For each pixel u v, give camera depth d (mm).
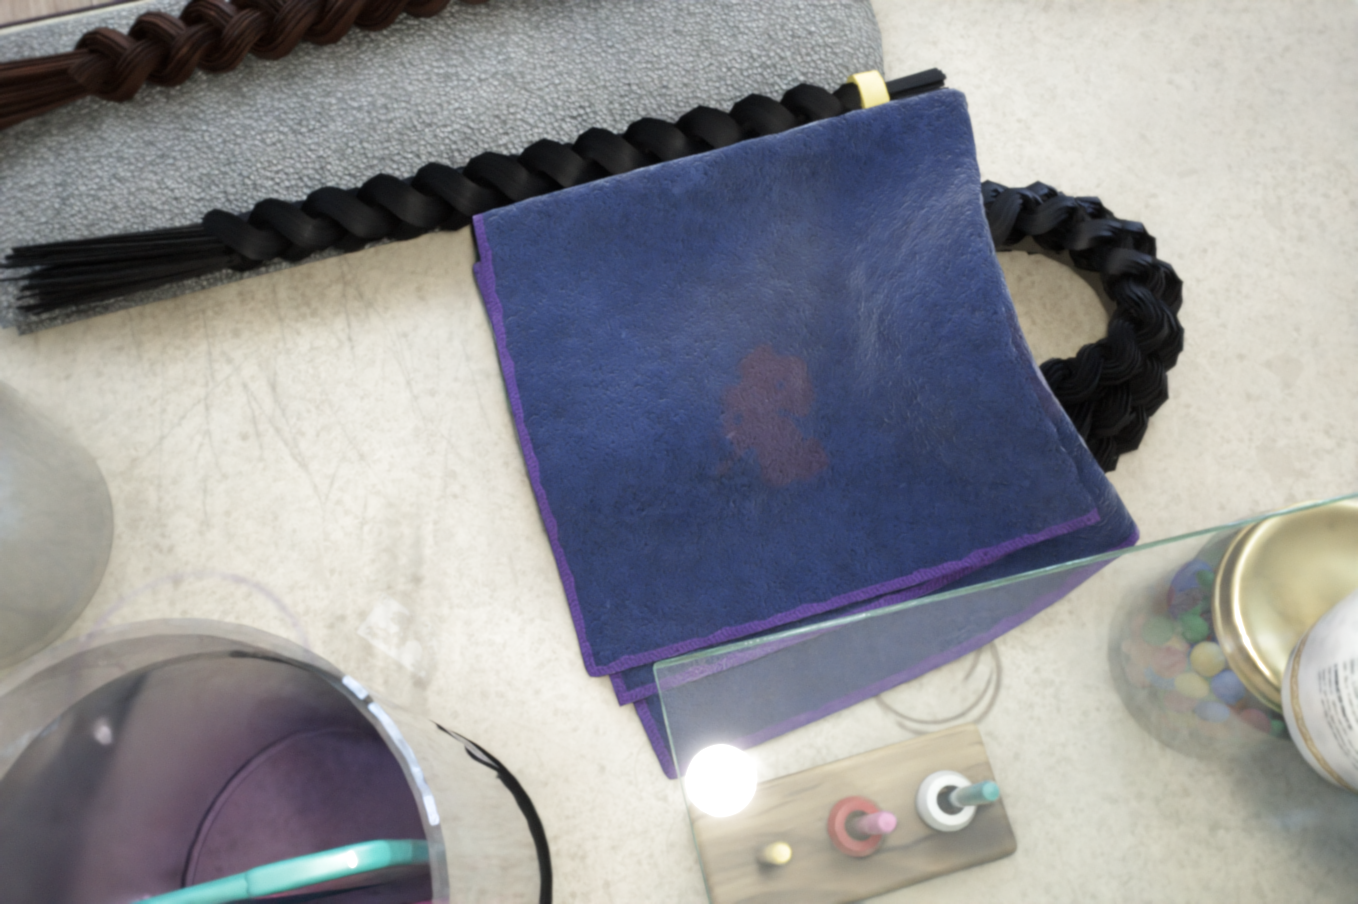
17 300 475
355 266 504
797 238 476
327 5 494
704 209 469
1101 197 515
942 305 438
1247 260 508
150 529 474
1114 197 515
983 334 430
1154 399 470
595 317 466
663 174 464
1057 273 506
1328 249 510
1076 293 504
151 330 496
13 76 481
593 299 468
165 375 491
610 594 460
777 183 471
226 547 473
